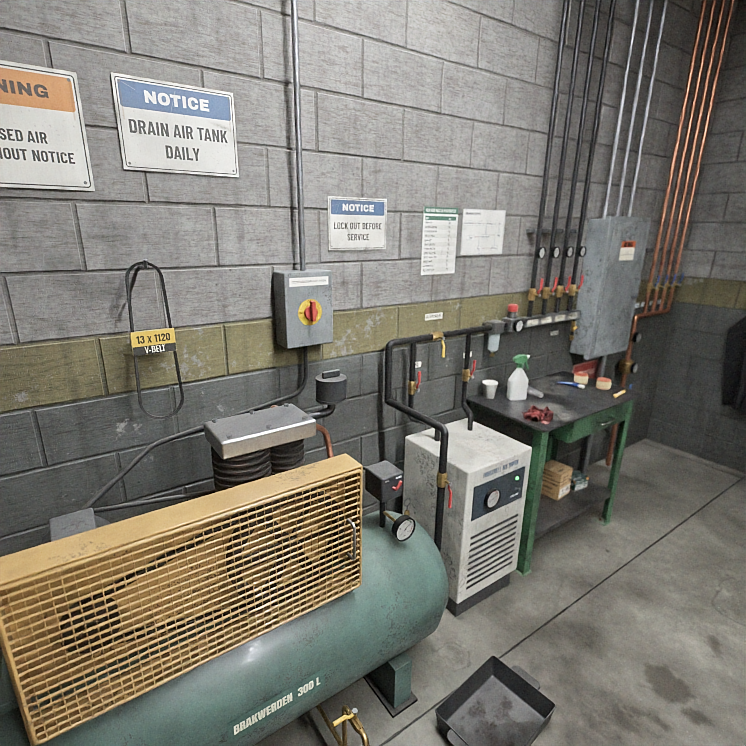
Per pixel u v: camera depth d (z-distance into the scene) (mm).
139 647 1102
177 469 1727
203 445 1761
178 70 1406
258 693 1316
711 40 3042
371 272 1993
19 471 1441
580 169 2617
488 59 2055
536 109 2302
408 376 2272
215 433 1305
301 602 1358
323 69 1655
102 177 1368
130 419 1587
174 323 1588
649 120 2875
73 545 1011
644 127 2763
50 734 1036
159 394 1620
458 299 2337
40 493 1488
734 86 3194
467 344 2341
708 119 3124
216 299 1648
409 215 2029
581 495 2799
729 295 3415
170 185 1473
